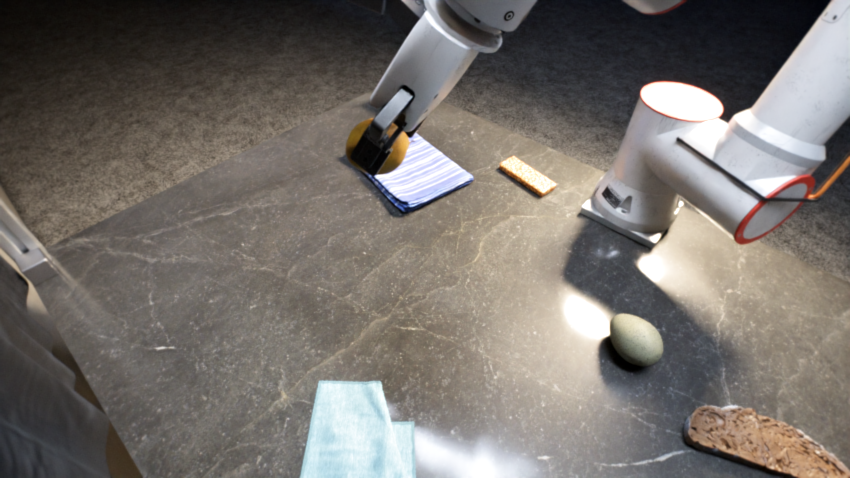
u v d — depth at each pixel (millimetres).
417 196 799
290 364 583
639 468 494
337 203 817
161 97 2590
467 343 609
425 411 540
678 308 653
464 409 542
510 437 518
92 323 624
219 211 798
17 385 392
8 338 463
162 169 2083
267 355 592
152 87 2681
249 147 2220
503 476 488
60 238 1749
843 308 655
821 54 466
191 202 815
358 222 781
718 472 491
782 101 503
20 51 3076
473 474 489
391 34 3314
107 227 766
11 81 2739
